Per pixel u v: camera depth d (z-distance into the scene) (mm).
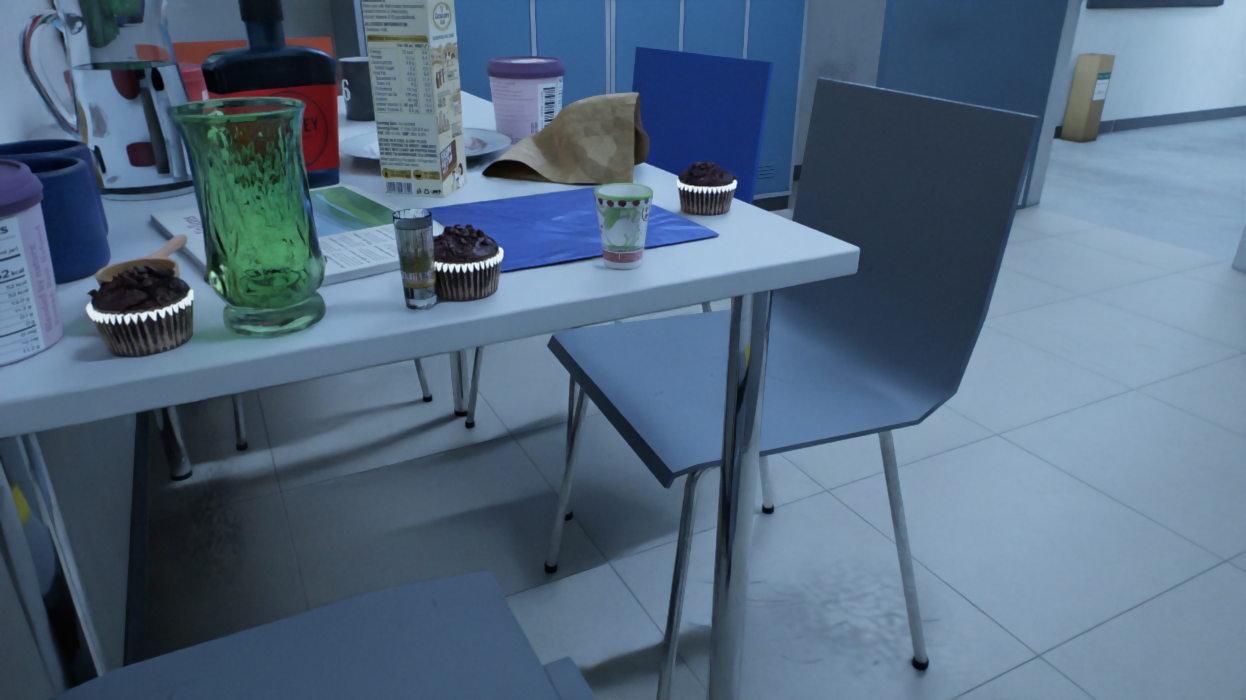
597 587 1419
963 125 1032
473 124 1356
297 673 537
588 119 984
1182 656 1279
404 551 1506
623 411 1051
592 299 638
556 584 1426
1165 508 1633
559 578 1440
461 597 616
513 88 1157
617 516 1605
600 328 1293
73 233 652
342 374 2168
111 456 1401
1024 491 1686
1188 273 2919
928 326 1099
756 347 804
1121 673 1247
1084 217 3588
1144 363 2242
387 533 1554
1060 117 5262
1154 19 5329
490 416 1965
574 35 2942
